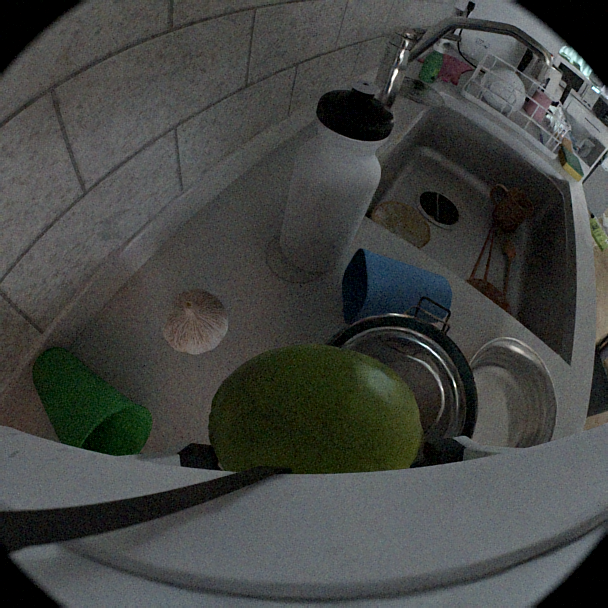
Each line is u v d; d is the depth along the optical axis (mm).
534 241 718
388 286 301
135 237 304
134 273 336
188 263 351
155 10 144
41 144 150
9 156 131
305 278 363
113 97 178
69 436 193
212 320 286
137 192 274
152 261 345
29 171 153
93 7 103
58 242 217
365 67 526
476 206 774
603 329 1604
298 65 351
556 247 582
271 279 357
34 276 208
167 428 277
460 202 767
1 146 120
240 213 389
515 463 52
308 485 56
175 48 190
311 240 319
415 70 707
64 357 241
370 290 294
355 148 228
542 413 295
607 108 1335
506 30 282
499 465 53
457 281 395
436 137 779
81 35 115
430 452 102
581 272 466
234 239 372
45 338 247
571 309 436
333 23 331
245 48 254
